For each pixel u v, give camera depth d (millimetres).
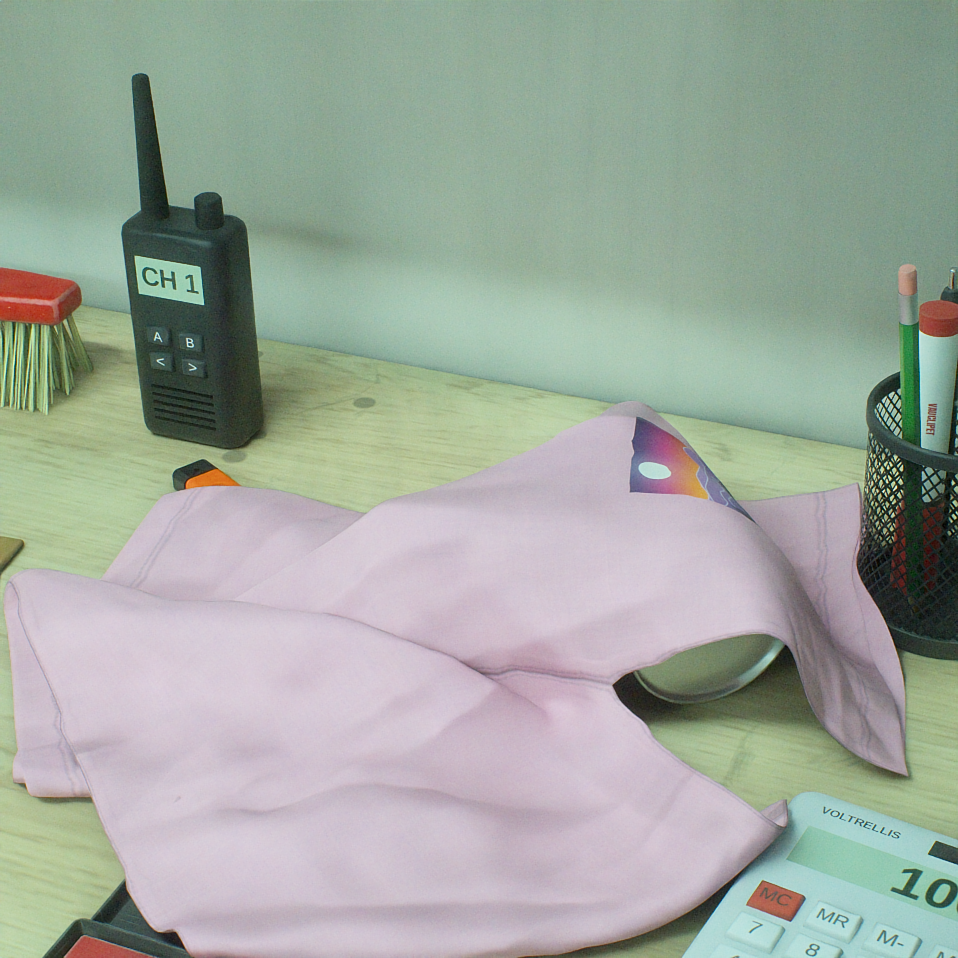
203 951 718
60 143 1153
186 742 839
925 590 919
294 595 876
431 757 829
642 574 830
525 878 767
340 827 779
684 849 759
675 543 833
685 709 866
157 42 1095
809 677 816
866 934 729
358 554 859
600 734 829
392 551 852
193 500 993
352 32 1046
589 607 834
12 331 1090
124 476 1036
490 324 1097
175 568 957
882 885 747
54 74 1132
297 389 1106
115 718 858
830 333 1020
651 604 826
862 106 957
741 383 1054
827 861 758
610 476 872
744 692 875
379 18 1036
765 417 1058
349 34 1047
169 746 839
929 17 925
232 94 1092
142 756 833
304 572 876
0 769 845
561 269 1064
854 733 825
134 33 1098
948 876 749
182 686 859
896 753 830
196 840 784
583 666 836
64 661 879
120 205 1158
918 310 820
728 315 1038
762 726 855
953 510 853
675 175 1012
